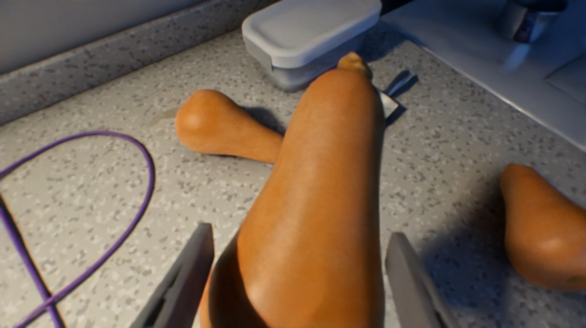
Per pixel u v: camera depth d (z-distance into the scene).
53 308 0.249
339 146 0.098
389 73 0.408
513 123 0.357
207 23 0.434
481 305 0.249
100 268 0.270
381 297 0.105
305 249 0.093
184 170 0.326
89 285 0.262
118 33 0.381
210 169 0.326
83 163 0.333
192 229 0.289
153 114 0.372
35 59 0.352
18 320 0.247
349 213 0.097
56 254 0.277
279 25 0.363
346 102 0.099
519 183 0.276
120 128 0.360
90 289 0.260
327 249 0.093
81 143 0.348
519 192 0.268
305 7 0.384
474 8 0.548
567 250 0.213
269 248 0.096
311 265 0.092
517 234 0.240
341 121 0.098
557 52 0.476
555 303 0.250
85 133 0.350
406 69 0.412
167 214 0.298
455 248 0.276
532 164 0.325
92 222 0.294
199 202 0.305
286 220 0.097
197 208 0.301
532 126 0.354
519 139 0.344
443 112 0.368
